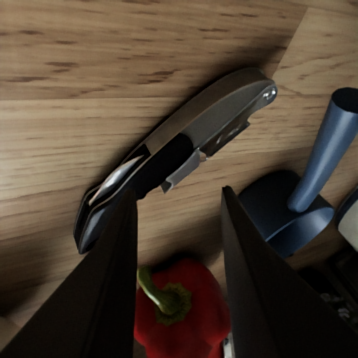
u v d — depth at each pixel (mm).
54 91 106
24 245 157
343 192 330
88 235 151
